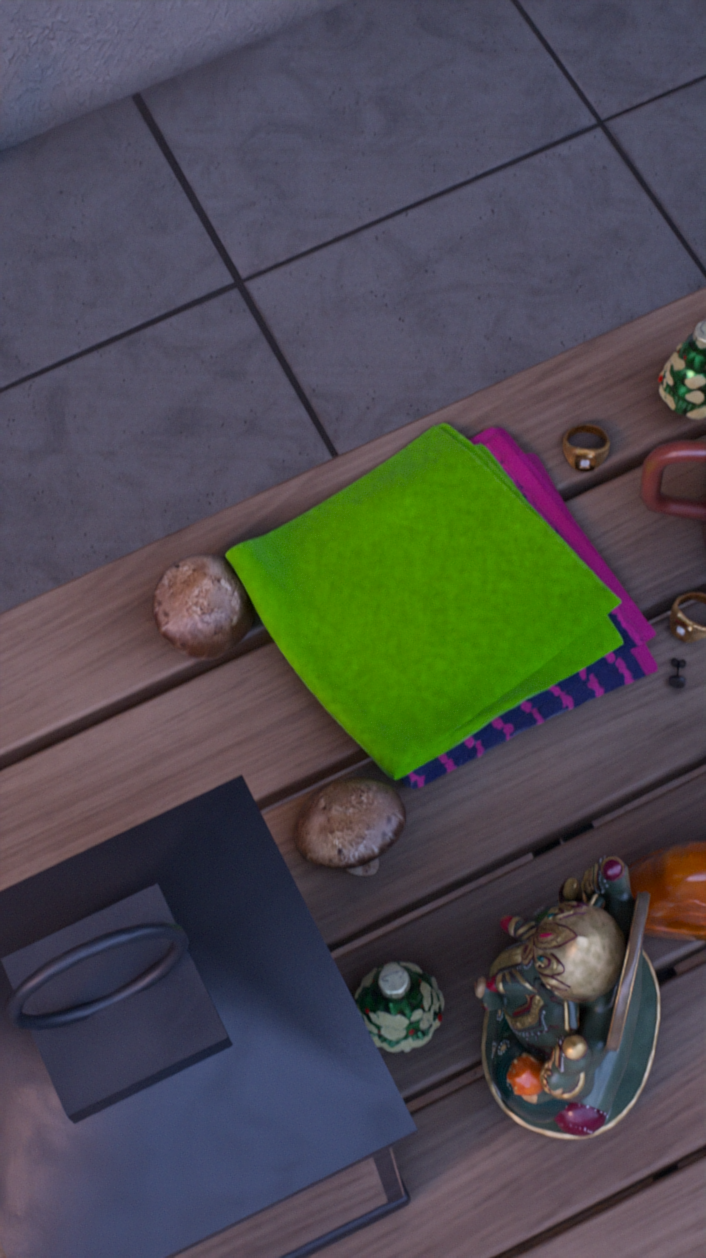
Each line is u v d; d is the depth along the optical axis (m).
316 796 0.809
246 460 1.763
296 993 0.588
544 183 1.869
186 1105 0.560
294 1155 0.574
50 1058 0.548
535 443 0.902
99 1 1.817
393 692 0.840
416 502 0.880
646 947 0.797
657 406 0.906
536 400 0.912
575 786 0.829
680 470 0.890
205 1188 0.569
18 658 0.873
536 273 1.826
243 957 0.584
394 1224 0.756
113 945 0.510
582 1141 0.765
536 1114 0.731
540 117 1.902
